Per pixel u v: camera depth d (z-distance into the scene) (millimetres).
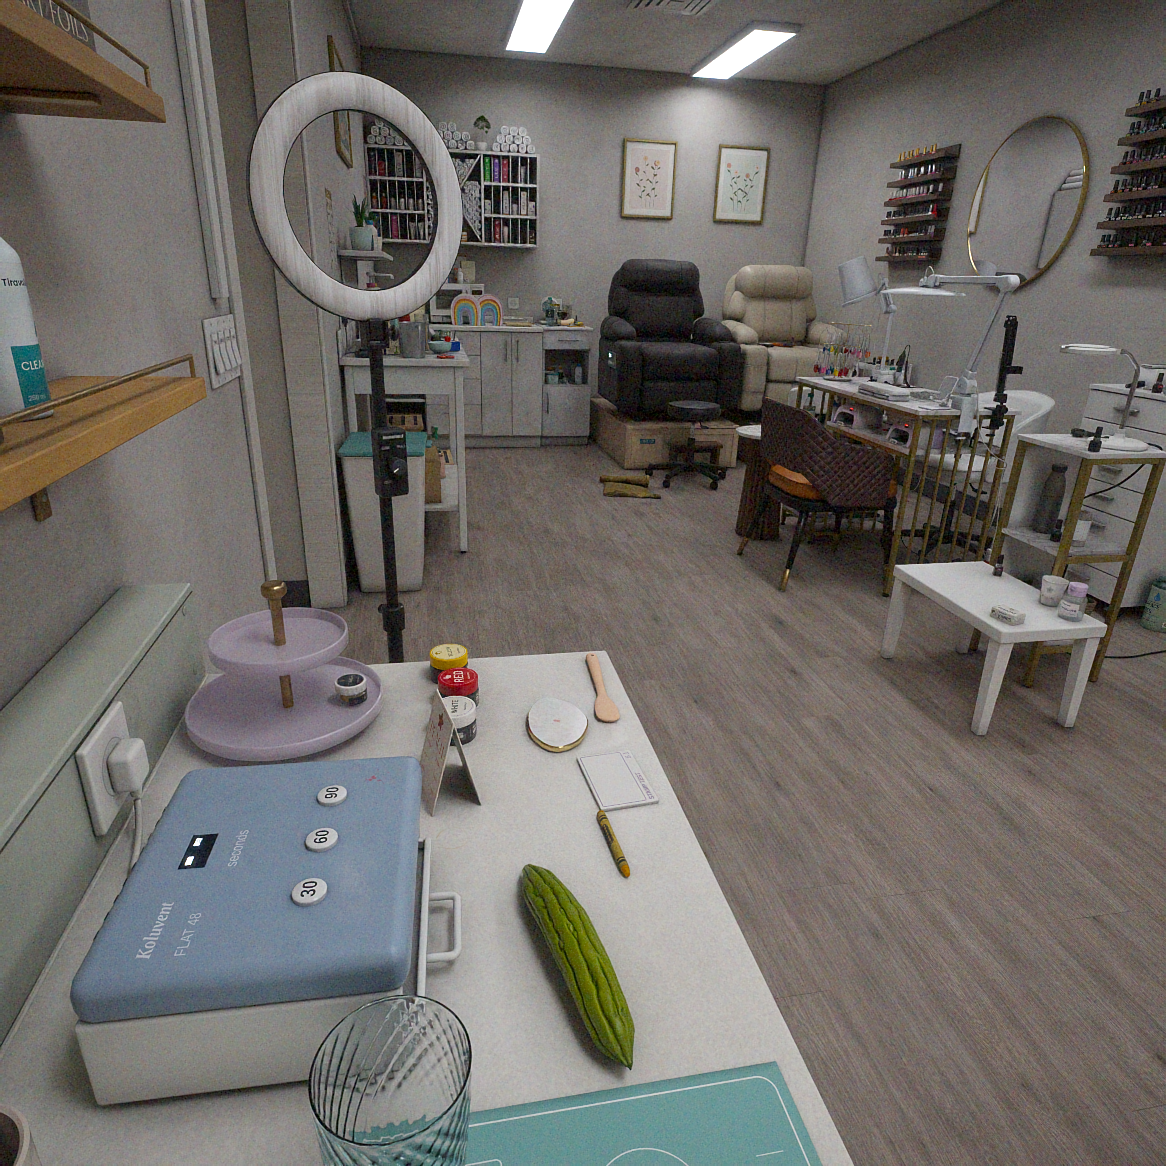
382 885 504
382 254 3385
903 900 1669
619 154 5852
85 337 850
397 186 5494
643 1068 501
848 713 2396
